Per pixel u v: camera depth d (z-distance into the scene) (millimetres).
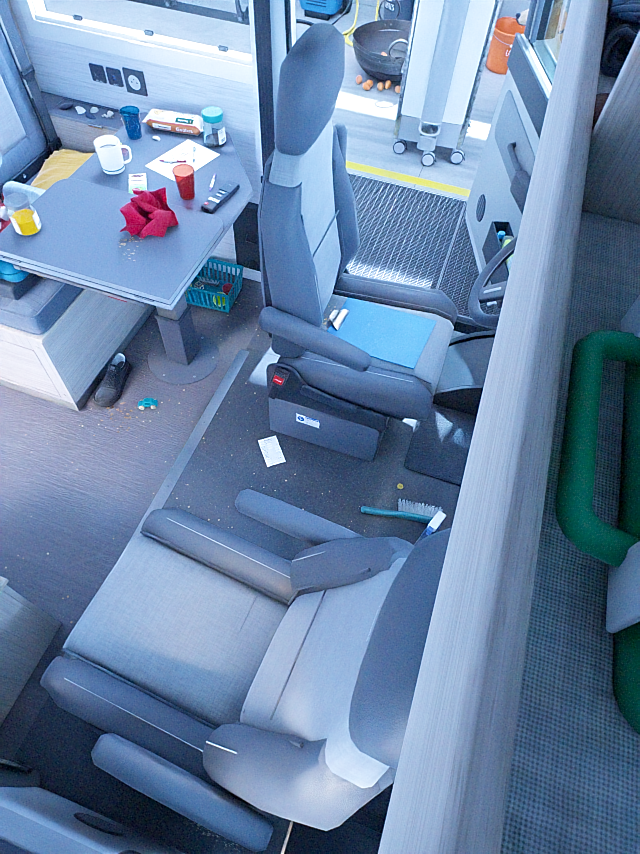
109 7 4214
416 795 187
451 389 2140
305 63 1116
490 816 148
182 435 2103
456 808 149
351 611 847
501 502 204
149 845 1253
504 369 292
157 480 1992
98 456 2037
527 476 207
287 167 1278
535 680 218
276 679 956
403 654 520
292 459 2060
